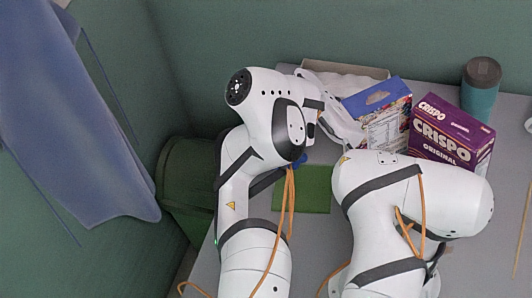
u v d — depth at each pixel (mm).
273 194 1459
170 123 1961
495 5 1374
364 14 1507
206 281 1357
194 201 1870
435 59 1551
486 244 1323
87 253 1629
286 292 978
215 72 1855
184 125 2060
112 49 1585
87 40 1423
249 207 1455
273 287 956
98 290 1712
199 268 1378
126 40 1640
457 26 1451
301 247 1376
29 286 1422
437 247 1135
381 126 1373
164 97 1894
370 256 939
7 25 1135
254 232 1001
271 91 1108
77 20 1429
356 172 1015
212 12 1660
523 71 1497
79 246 1546
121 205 1568
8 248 1332
